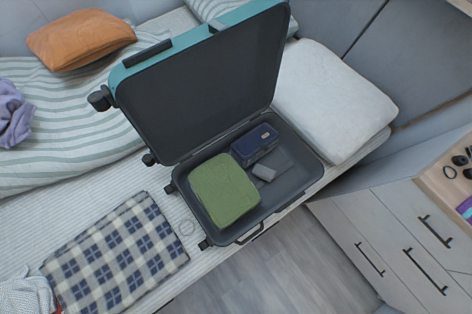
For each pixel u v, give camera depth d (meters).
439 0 0.577
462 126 0.712
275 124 0.785
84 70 0.807
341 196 0.905
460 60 0.606
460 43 0.588
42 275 0.672
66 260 0.668
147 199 0.733
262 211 0.729
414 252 0.727
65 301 0.631
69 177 0.779
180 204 0.749
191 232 0.718
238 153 0.707
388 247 0.828
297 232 1.274
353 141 0.719
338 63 0.831
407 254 0.719
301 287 1.177
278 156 0.807
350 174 1.177
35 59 0.841
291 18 0.922
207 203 0.636
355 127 0.720
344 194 0.880
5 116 0.621
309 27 0.951
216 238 0.698
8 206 0.744
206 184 0.654
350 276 1.196
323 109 0.741
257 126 0.759
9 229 0.718
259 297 1.159
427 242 0.658
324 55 0.834
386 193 0.689
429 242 0.652
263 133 0.735
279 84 0.786
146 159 0.628
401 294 0.927
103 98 0.401
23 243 0.703
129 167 0.794
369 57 0.807
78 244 0.683
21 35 0.837
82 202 0.750
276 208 0.650
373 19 0.744
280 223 1.291
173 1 1.074
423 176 0.560
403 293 0.910
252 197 0.647
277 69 0.609
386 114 0.753
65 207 0.744
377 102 0.754
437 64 0.652
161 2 1.044
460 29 0.573
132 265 0.666
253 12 0.427
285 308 1.143
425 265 0.717
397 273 0.870
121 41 0.735
